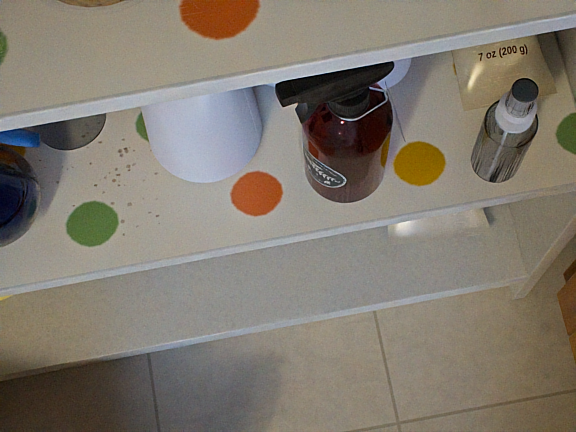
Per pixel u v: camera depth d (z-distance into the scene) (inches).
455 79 39.36
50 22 25.13
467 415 53.96
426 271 51.40
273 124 39.05
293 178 38.40
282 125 39.03
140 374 55.09
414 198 38.03
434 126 38.83
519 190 38.00
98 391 54.90
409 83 39.37
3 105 24.53
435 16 24.87
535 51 37.73
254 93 39.45
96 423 54.42
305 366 54.95
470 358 54.82
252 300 51.23
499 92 37.95
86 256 37.76
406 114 39.01
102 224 38.10
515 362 54.69
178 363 55.20
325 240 52.02
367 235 52.03
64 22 25.12
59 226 38.13
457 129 38.77
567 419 53.76
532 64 37.73
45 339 50.98
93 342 50.87
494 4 24.92
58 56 24.86
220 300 51.28
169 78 24.61
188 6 25.15
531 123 34.23
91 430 54.32
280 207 38.09
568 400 54.04
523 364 54.65
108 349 50.74
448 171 38.30
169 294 51.45
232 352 55.28
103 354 50.68
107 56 24.82
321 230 37.80
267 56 24.70
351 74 30.30
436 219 50.86
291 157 38.64
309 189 38.26
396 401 54.28
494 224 52.00
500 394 54.23
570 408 53.92
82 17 25.15
